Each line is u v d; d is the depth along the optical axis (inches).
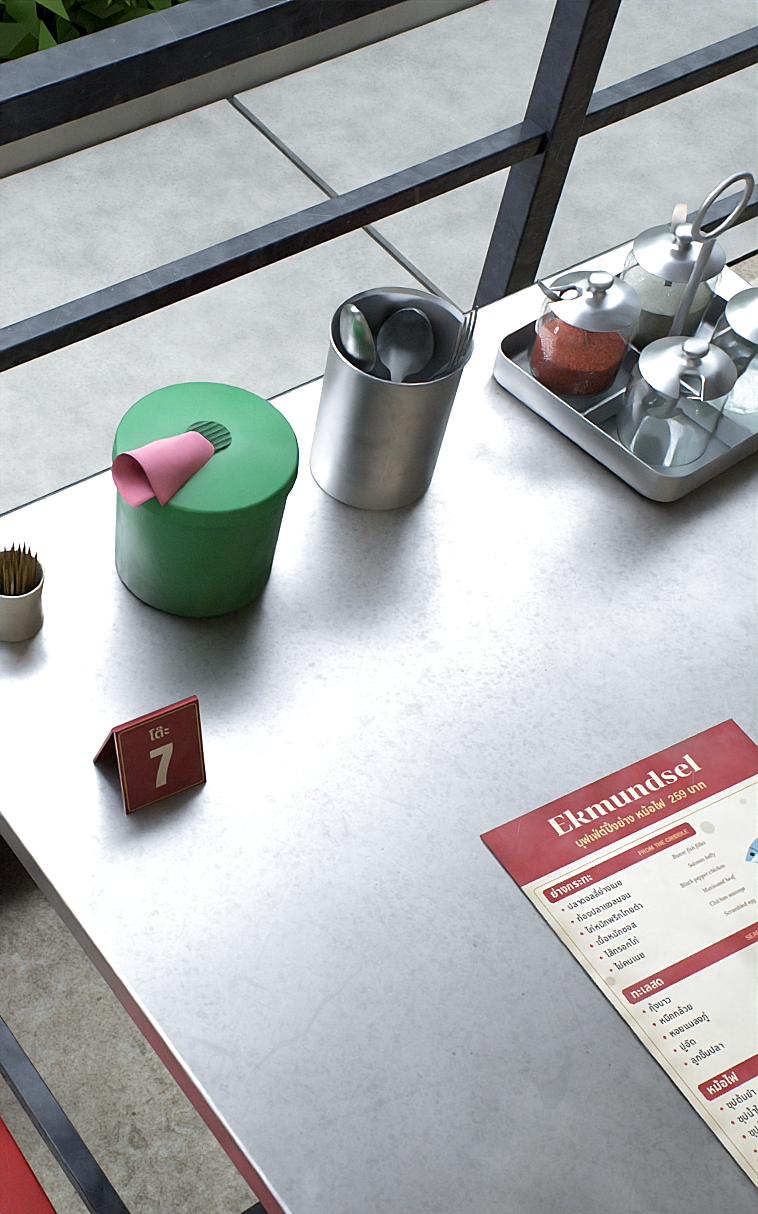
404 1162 42.77
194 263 63.85
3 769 48.61
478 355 59.39
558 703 51.07
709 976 46.19
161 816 48.02
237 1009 44.81
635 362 58.63
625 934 46.73
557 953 46.31
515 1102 43.84
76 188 108.78
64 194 108.39
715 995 45.88
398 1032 44.72
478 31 120.47
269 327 102.61
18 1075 67.44
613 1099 44.05
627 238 108.92
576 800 49.07
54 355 100.22
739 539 55.19
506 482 56.06
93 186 108.99
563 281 56.44
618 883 47.63
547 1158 43.06
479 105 115.83
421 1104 43.64
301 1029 44.60
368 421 52.12
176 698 50.37
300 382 100.12
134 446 49.17
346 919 46.51
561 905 47.10
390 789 48.98
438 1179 42.58
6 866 80.42
